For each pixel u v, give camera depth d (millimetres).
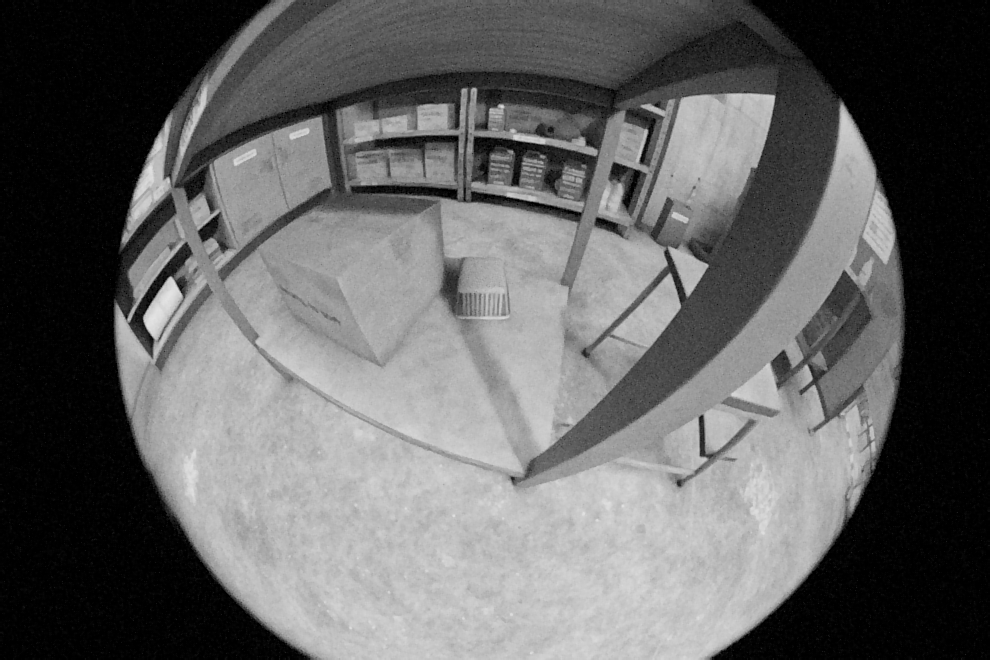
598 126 1302
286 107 231
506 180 1543
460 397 434
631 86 203
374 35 91
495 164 1466
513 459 364
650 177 1162
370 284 352
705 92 77
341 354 455
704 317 72
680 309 90
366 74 231
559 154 1628
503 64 267
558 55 185
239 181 700
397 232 376
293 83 125
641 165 1147
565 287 694
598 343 733
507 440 387
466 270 566
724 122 926
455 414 410
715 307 66
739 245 54
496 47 178
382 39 107
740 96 667
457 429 391
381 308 400
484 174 1872
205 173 421
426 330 533
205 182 476
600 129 1228
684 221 1377
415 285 495
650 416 98
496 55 214
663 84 110
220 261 804
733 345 56
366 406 389
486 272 568
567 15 77
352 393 401
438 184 1547
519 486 487
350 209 437
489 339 536
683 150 1267
